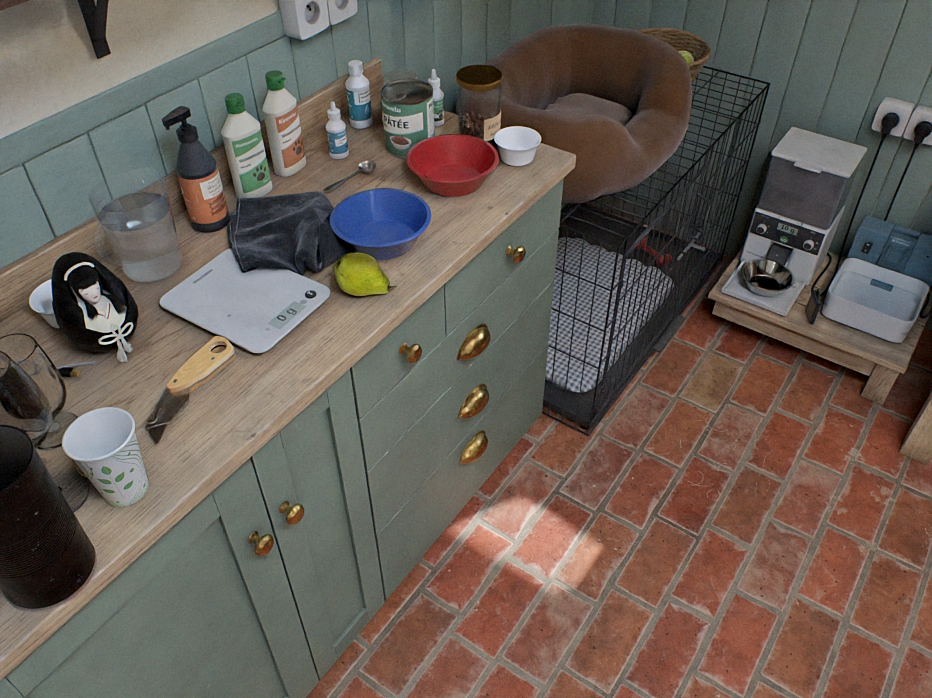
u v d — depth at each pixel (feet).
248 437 3.474
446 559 6.222
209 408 3.598
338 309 4.076
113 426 3.177
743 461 6.880
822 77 7.273
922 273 7.289
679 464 6.857
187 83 4.478
